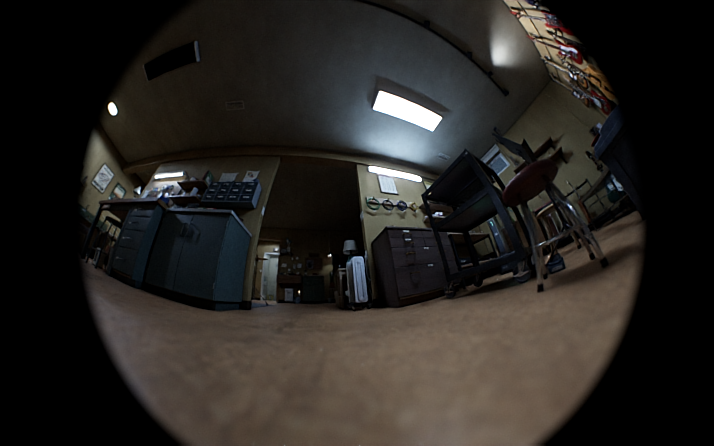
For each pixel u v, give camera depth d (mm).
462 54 983
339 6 562
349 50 1094
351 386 154
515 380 62
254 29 560
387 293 1423
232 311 863
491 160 2566
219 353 178
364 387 150
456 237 1982
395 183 2651
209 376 92
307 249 4939
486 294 680
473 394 78
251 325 532
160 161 1251
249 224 1538
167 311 282
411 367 193
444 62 1158
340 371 206
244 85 1164
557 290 199
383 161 2826
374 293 1617
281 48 903
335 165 2579
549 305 165
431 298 1337
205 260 782
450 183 1318
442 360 187
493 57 854
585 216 637
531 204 1728
